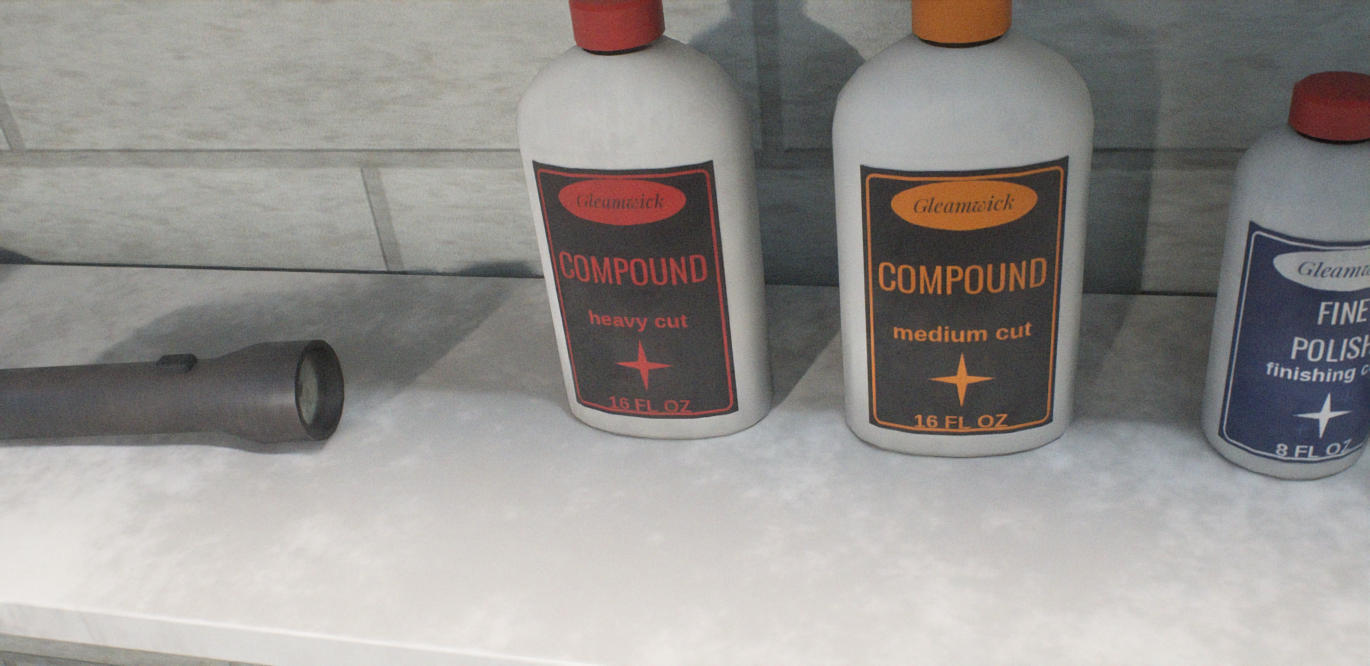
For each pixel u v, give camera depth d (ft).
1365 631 1.233
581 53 1.407
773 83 1.773
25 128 2.141
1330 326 1.305
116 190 2.167
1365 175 1.237
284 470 1.658
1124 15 1.608
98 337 2.020
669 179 1.408
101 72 2.040
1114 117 1.683
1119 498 1.434
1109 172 1.726
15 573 1.539
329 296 2.051
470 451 1.648
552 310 1.591
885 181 1.345
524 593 1.410
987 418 1.481
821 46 1.727
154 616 1.448
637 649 1.319
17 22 2.025
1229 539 1.360
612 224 1.452
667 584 1.397
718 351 1.534
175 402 1.667
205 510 1.604
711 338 1.524
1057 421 1.507
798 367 1.729
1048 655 1.252
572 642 1.338
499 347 1.859
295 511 1.581
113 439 1.765
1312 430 1.376
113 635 1.485
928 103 1.293
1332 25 1.555
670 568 1.418
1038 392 1.467
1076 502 1.436
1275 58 1.593
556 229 1.492
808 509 1.477
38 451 1.761
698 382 1.556
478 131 1.931
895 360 1.464
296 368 1.619
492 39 1.840
